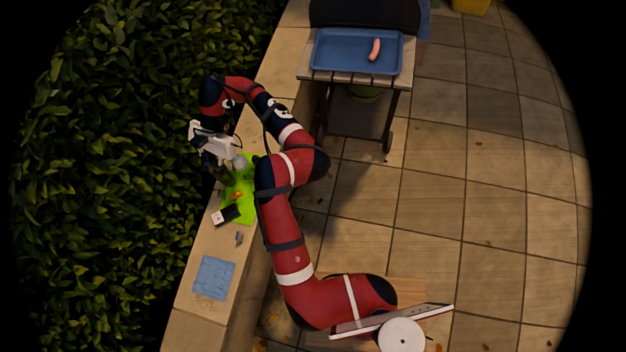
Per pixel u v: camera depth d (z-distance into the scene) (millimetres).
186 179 1255
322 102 1408
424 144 1676
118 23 706
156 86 1053
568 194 1418
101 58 803
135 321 1157
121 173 857
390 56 862
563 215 1387
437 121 1716
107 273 936
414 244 1494
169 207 1183
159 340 1477
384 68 849
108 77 818
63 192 660
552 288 1279
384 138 1579
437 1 1989
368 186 1647
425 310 500
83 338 831
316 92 1808
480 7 1879
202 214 1714
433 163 1626
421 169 1626
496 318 1297
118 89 843
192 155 1349
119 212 884
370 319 581
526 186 1486
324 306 669
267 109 794
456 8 1987
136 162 919
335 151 1759
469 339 1290
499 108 1674
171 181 1182
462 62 1839
